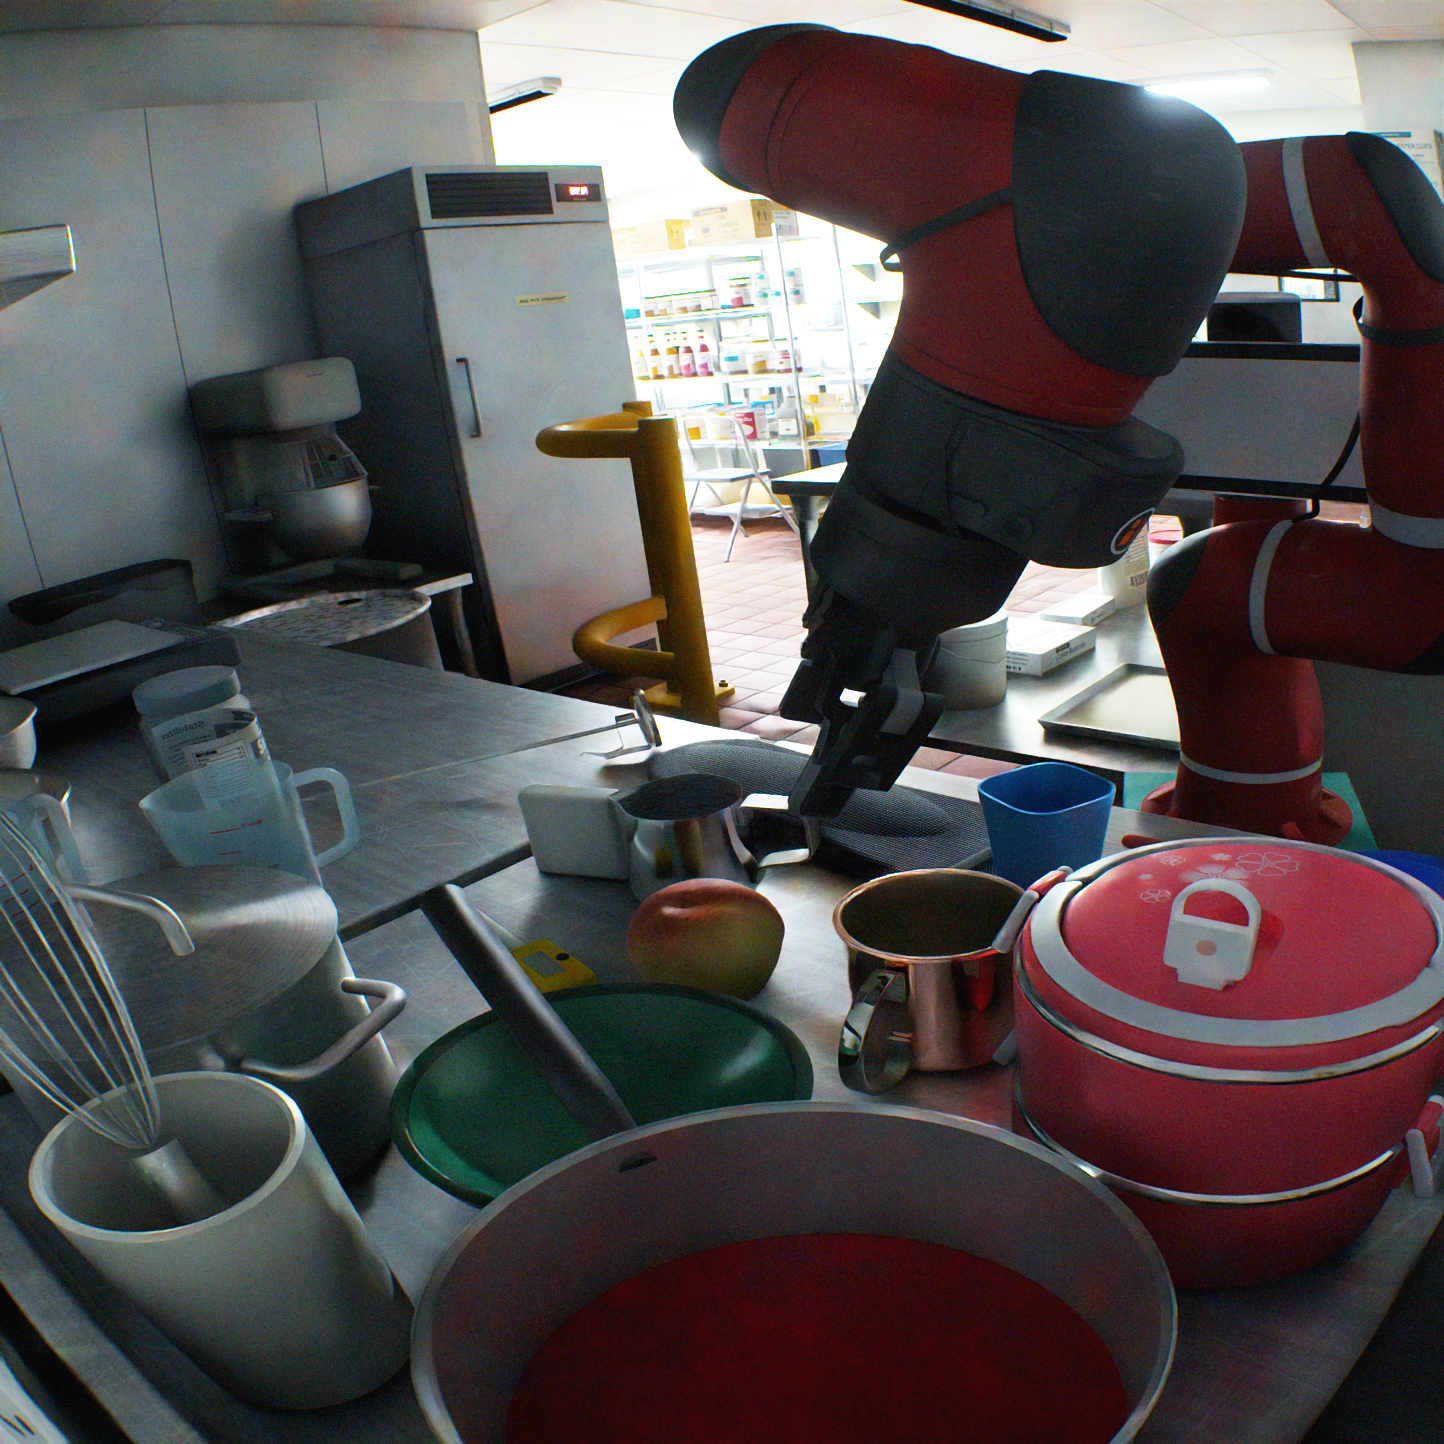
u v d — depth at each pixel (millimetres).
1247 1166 343
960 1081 537
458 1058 527
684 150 7021
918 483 381
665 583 2678
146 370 3049
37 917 520
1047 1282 363
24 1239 329
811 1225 407
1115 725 2479
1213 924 350
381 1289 369
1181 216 302
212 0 2587
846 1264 391
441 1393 268
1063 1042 367
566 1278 366
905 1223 397
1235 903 394
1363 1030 322
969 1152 363
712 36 3973
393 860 832
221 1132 390
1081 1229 333
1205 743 1061
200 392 3064
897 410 374
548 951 665
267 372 2818
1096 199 300
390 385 3269
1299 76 4817
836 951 667
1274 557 875
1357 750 1936
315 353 3444
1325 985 342
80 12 2384
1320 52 4224
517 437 3315
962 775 2845
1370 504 777
